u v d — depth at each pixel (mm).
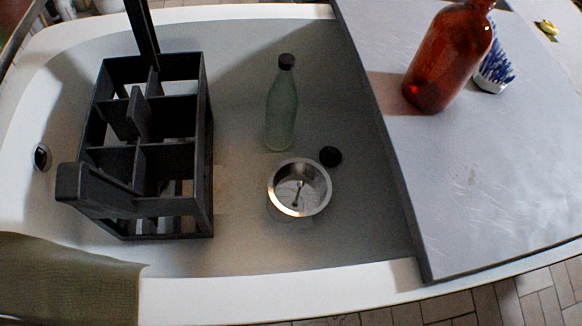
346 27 593
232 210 671
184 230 640
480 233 401
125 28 591
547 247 421
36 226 487
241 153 740
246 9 638
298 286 381
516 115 521
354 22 600
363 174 737
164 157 522
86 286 350
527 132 503
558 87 585
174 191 681
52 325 326
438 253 384
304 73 764
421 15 642
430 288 388
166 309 353
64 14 1605
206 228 570
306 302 372
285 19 635
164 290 364
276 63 731
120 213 369
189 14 620
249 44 678
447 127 488
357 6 631
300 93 805
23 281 341
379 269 398
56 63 556
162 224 642
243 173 715
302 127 787
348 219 680
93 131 506
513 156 472
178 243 624
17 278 342
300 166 699
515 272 402
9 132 458
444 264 377
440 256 382
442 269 374
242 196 688
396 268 400
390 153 469
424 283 391
